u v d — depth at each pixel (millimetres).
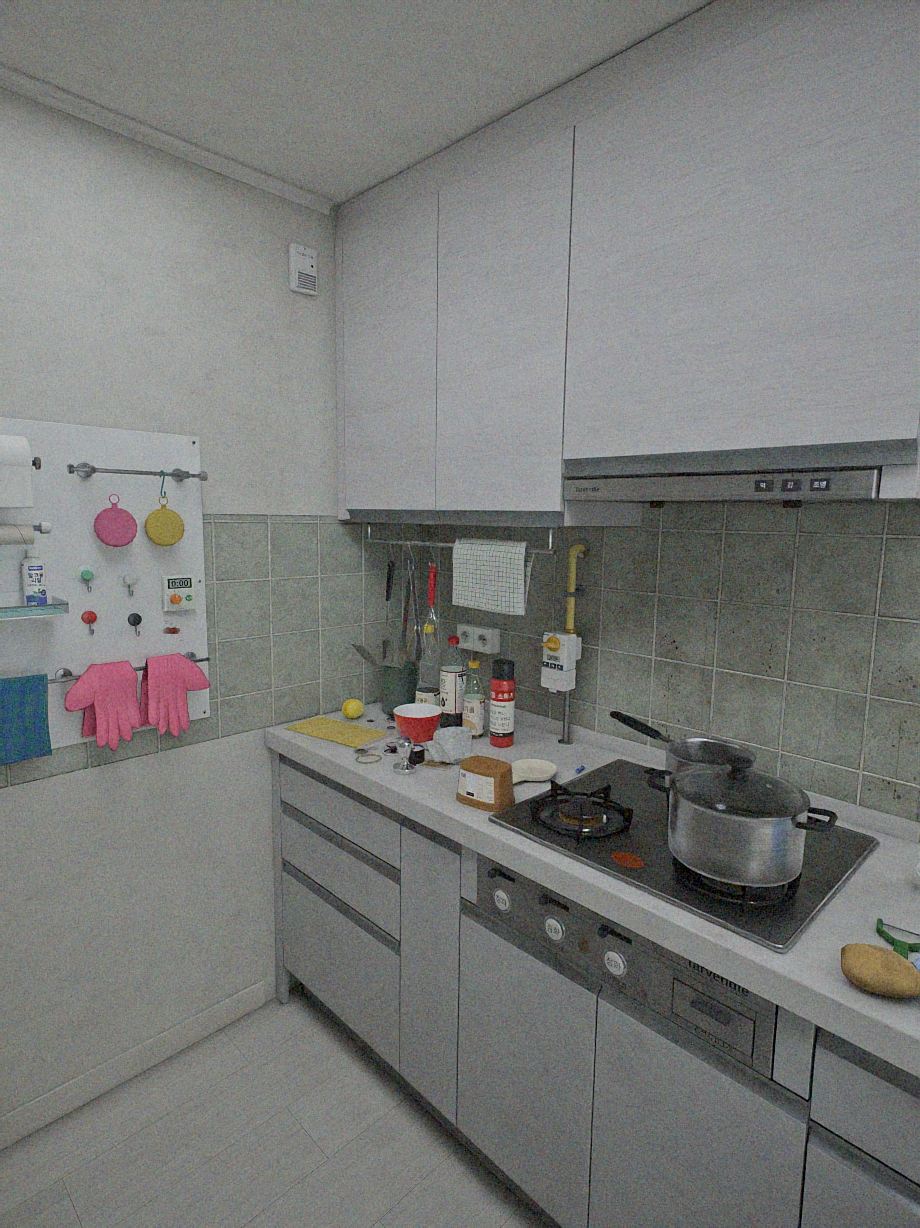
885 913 1094
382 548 2195
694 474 1269
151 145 1585
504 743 1825
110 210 1545
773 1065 993
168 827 1794
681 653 1662
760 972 966
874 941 1021
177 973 1858
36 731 1492
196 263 1689
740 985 990
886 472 1046
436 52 1292
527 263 1471
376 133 1566
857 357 1043
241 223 1758
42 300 1472
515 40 1257
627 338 1316
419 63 1324
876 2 992
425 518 1799
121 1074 1773
